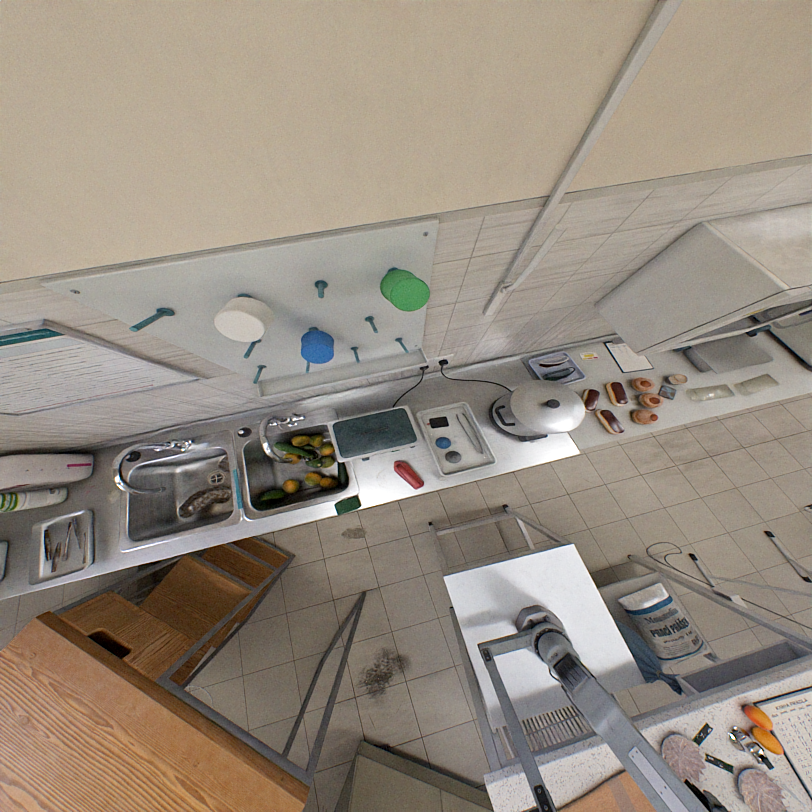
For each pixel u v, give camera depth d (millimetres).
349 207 320
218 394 821
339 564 1632
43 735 681
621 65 245
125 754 667
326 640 1488
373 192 308
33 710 700
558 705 861
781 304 491
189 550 914
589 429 1077
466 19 196
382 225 352
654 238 535
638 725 764
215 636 1141
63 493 976
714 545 1663
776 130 352
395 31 194
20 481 828
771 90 299
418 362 814
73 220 266
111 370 541
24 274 308
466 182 323
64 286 324
